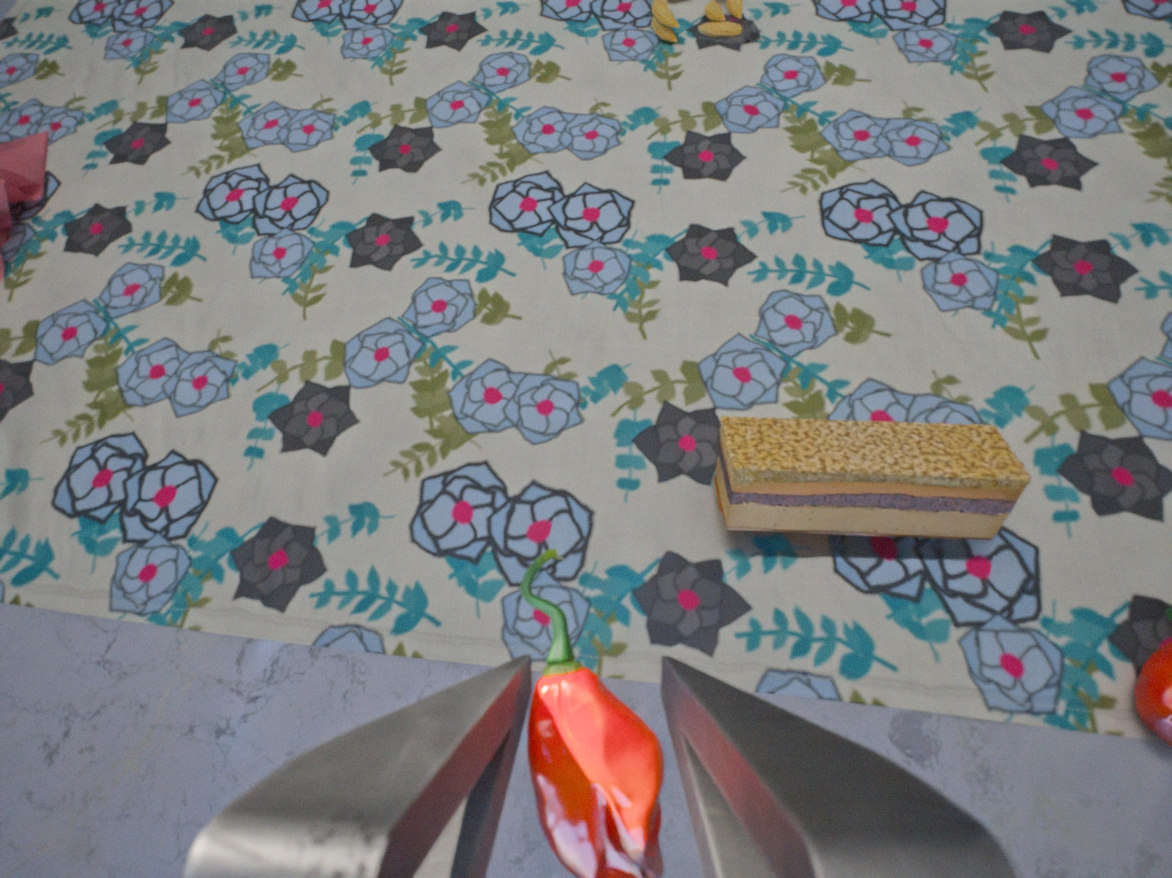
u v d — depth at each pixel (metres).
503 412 0.374
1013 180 0.414
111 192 0.483
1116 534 0.316
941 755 0.283
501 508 0.349
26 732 0.322
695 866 0.274
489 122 0.480
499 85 0.496
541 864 0.279
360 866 0.062
